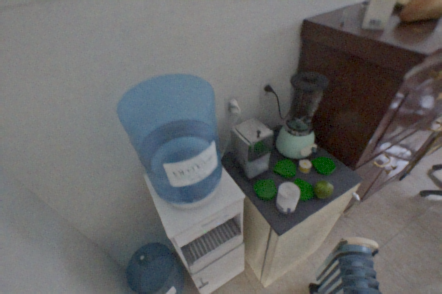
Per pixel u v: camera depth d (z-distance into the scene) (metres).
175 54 0.756
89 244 1.063
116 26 0.625
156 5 0.643
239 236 1.067
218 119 1.042
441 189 1.788
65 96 0.667
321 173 0.987
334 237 1.597
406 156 1.463
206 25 0.750
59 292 0.693
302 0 0.880
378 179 1.451
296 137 0.985
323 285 1.204
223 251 1.077
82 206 0.949
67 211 0.925
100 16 0.594
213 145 0.646
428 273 1.393
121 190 1.005
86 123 0.746
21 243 0.628
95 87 0.693
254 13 0.811
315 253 1.532
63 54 0.603
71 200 0.902
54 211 0.882
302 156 1.035
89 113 0.731
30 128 0.671
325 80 0.841
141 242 1.337
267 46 0.930
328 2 0.952
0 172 0.674
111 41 0.641
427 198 1.744
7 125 0.637
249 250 1.330
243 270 1.482
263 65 0.981
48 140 0.718
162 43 0.714
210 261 1.070
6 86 0.584
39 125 0.678
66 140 0.747
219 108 1.004
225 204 0.815
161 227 1.348
